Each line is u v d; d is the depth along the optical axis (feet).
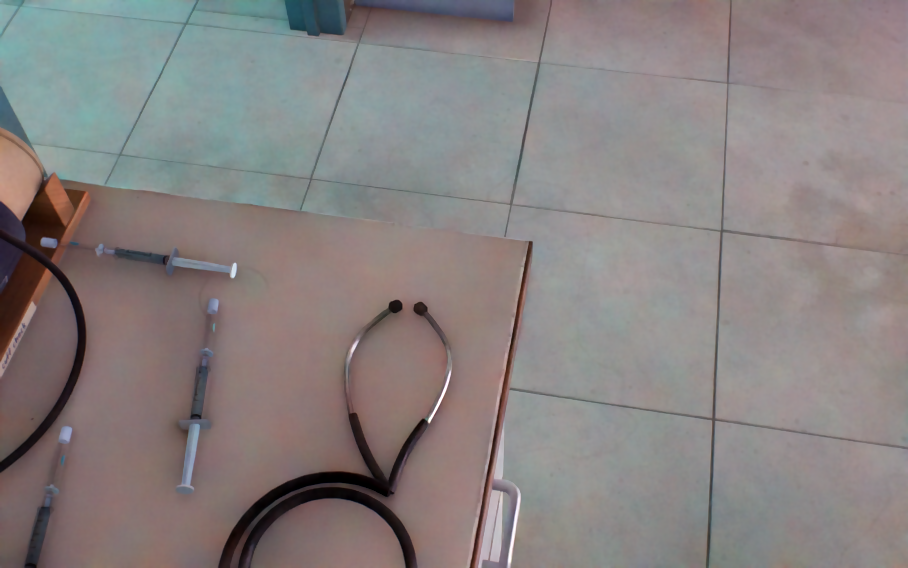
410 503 2.619
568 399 5.738
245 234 3.145
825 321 6.007
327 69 7.350
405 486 2.646
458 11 7.614
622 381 5.799
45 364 2.885
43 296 3.023
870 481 5.413
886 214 6.468
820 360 5.853
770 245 6.343
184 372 2.861
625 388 5.772
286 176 6.769
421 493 2.634
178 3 7.810
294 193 6.670
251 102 7.168
